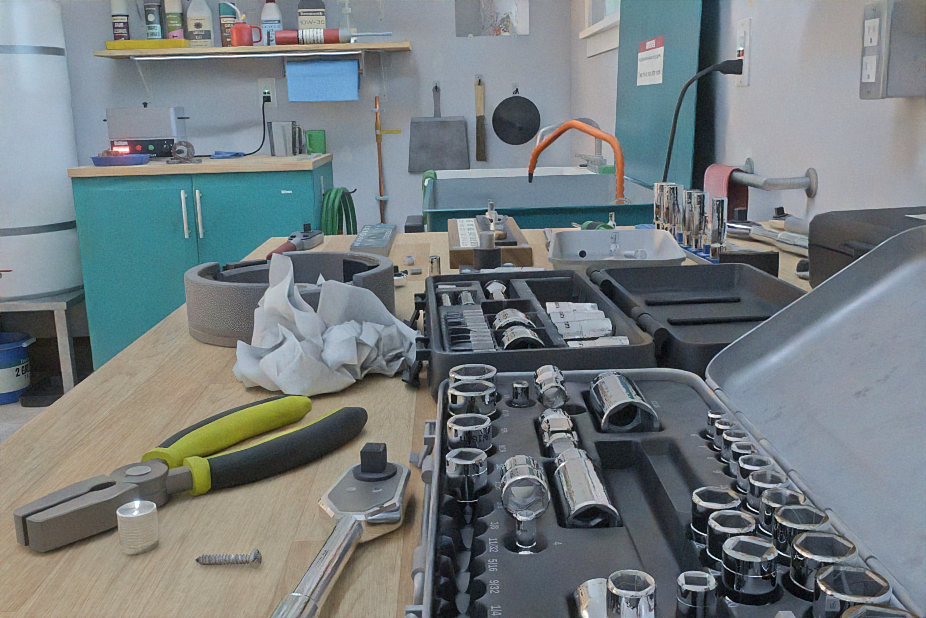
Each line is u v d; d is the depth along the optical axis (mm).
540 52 3775
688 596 279
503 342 573
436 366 534
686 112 1786
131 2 3700
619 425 473
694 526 334
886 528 343
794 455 424
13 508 419
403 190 3882
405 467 416
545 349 532
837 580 282
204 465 424
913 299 476
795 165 1399
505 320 608
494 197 2544
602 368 532
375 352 597
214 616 324
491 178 2533
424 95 3802
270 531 388
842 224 750
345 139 3832
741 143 1649
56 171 3430
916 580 311
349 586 342
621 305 689
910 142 1052
